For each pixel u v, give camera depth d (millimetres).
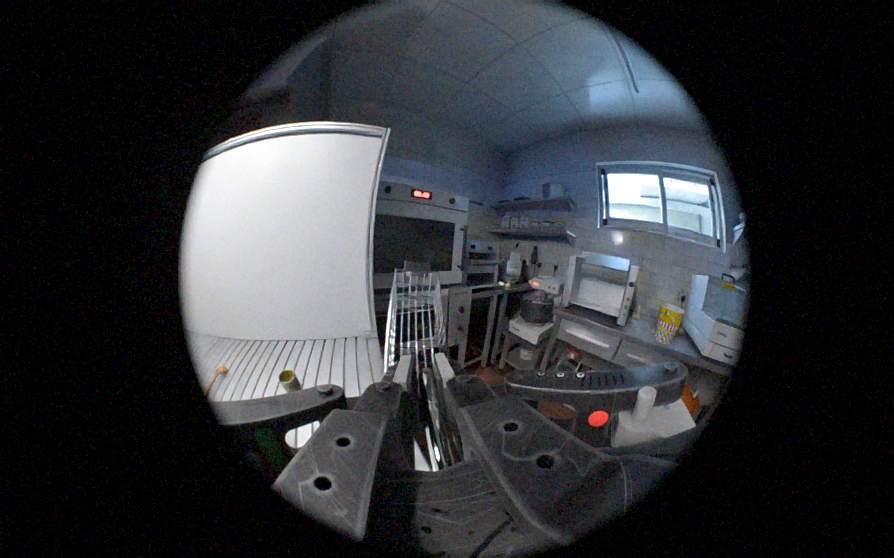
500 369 1485
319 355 400
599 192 1140
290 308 396
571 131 1123
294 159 288
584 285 1008
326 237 458
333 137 357
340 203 462
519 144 1686
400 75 616
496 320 1882
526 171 1774
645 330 552
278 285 355
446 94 925
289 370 235
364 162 470
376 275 716
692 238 410
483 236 2052
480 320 2324
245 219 205
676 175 406
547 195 1342
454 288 1009
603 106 573
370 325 591
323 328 492
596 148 992
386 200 670
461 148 1604
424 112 1184
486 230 2062
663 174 532
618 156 831
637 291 884
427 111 1169
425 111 1167
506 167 2035
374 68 458
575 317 837
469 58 494
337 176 425
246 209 198
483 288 1347
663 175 536
